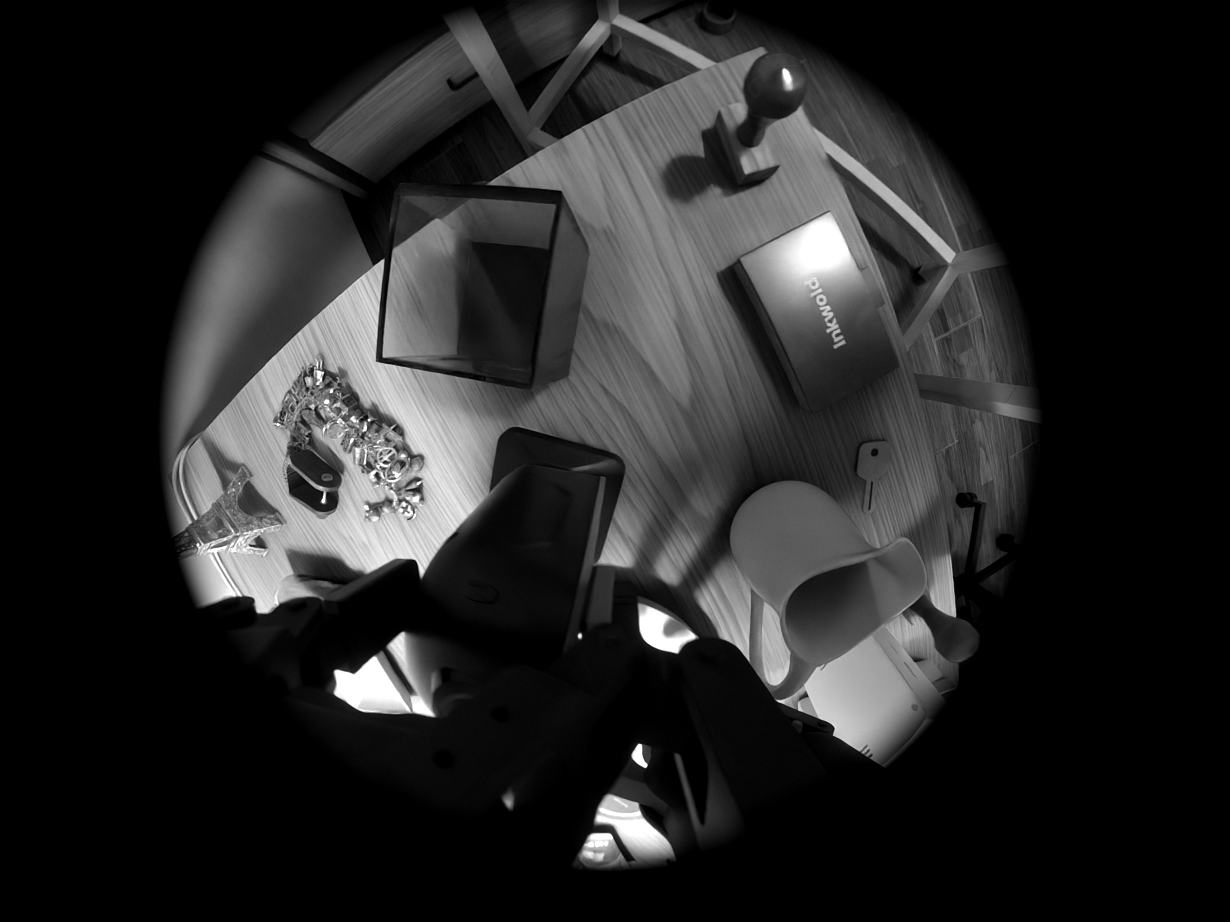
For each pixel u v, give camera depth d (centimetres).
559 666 5.6
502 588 8.9
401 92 63.8
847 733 16.4
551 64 78.2
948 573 21.1
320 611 7.2
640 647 6.1
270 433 25.2
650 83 77.1
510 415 22.3
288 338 54.7
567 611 8.7
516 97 59.8
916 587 11.7
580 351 20.9
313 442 24.7
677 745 5.3
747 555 17.4
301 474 22.5
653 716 5.5
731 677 5.0
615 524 23.1
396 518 25.1
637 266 19.5
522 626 8.3
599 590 8.8
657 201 18.5
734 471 21.4
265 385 24.3
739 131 15.3
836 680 19.4
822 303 17.0
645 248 19.2
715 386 20.4
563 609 8.7
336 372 23.1
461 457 23.3
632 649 6.0
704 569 23.1
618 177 18.4
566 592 9.1
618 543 23.3
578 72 69.0
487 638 8.2
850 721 16.7
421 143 82.4
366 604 8.6
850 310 16.9
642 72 76.6
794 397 20.0
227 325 43.5
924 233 65.6
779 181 17.4
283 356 23.5
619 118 17.6
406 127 74.4
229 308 44.5
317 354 23.0
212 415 37.7
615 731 5.8
